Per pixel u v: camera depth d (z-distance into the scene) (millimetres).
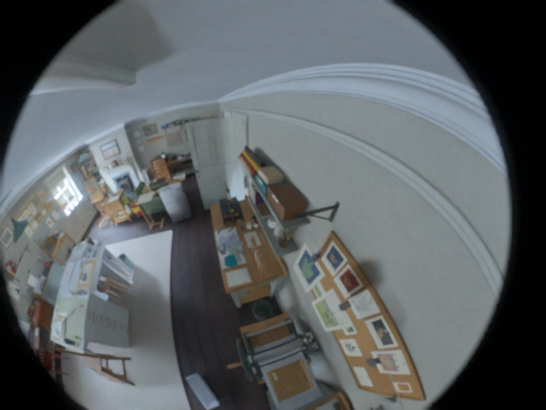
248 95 1184
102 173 2974
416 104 136
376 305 395
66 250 1751
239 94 1403
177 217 3001
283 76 512
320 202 705
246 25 112
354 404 326
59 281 1123
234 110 1951
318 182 683
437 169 162
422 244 236
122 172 3399
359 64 183
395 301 318
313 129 576
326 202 659
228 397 892
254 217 1800
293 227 809
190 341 1421
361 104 313
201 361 1235
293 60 294
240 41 179
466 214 98
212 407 698
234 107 1939
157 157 3838
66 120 184
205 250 2536
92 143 2309
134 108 911
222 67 388
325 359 785
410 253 277
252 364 602
